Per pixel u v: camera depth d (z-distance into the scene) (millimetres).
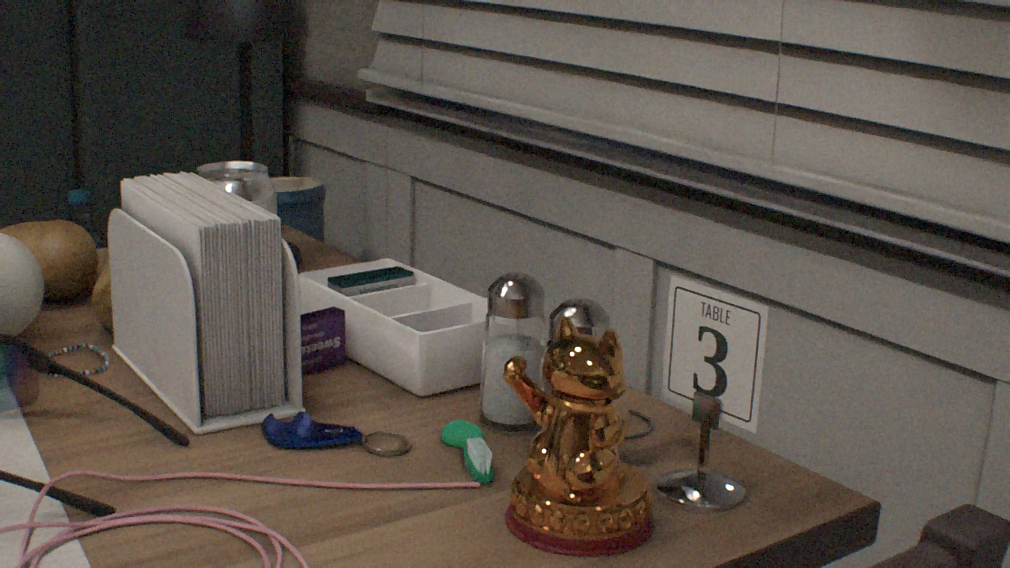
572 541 630
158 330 800
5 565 589
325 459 733
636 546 640
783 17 1132
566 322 640
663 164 1296
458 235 1717
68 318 966
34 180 1790
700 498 683
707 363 685
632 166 1335
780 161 1152
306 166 2066
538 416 654
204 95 1919
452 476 717
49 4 1738
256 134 1988
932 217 997
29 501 658
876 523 697
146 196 819
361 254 1951
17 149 1763
